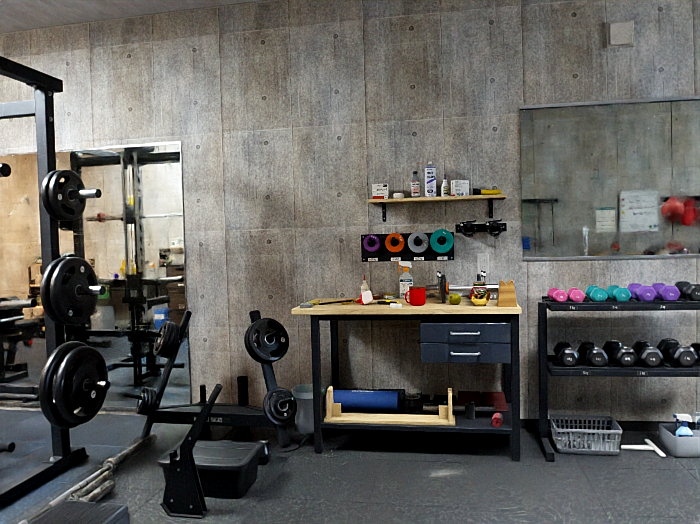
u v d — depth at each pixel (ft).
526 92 10.871
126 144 12.438
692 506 7.699
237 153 11.980
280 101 11.761
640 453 9.657
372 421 10.027
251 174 11.945
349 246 11.633
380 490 8.590
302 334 11.898
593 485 8.499
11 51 12.871
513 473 9.048
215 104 12.021
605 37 10.564
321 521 7.679
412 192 11.027
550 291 10.285
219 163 12.063
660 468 9.004
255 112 11.869
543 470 9.120
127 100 12.388
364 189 11.525
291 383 11.990
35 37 12.741
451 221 11.239
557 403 11.023
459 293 10.730
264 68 11.792
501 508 7.889
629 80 10.523
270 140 11.837
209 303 12.246
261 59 11.795
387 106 11.366
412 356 11.499
